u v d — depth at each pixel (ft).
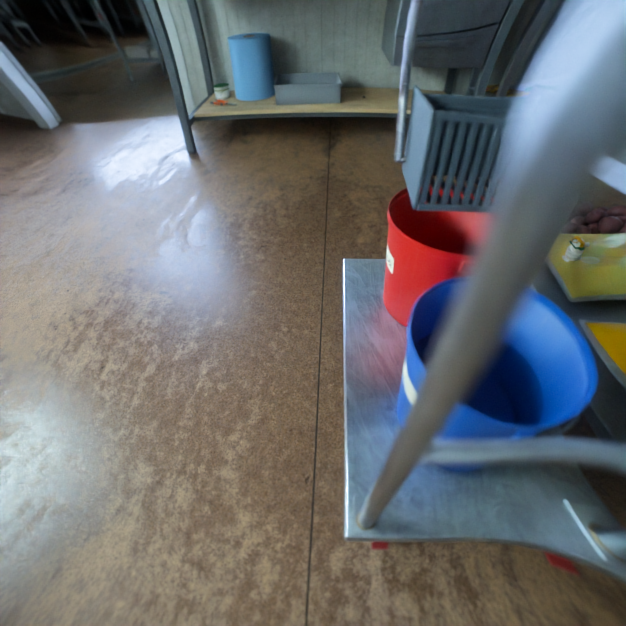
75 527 2.384
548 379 1.795
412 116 2.070
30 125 8.459
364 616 2.004
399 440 0.902
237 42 5.989
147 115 8.709
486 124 1.651
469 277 0.467
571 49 0.275
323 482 2.579
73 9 19.135
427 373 0.657
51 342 3.581
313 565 2.201
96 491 2.543
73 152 7.316
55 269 4.438
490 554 2.184
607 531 1.729
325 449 2.745
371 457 2.114
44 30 16.354
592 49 0.264
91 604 2.135
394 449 0.961
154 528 2.370
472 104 1.910
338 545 2.283
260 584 2.129
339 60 7.003
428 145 1.776
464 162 1.825
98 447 2.791
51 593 2.199
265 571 2.182
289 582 2.134
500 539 1.762
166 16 6.607
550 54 6.777
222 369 3.286
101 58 14.478
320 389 3.103
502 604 2.051
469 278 0.468
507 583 2.102
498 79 7.003
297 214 5.046
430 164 1.855
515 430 1.329
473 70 6.724
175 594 2.108
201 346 3.480
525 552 2.195
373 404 2.349
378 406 2.338
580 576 2.162
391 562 2.188
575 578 2.153
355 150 6.452
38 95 8.311
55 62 13.148
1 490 2.602
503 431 1.399
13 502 2.537
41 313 3.887
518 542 1.762
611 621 2.091
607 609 2.111
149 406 3.051
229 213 5.128
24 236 5.048
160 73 12.420
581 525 1.801
